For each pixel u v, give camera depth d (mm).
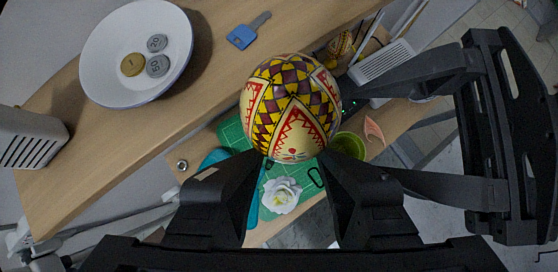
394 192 69
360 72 460
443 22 596
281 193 394
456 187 88
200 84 149
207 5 165
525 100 89
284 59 67
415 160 1297
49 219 128
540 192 78
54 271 348
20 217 259
